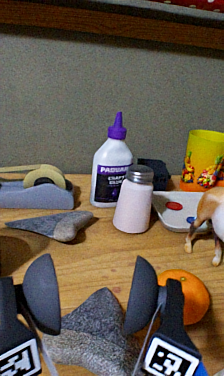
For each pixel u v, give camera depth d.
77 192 0.565
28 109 0.564
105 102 0.588
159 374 0.120
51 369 0.110
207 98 0.631
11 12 0.468
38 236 0.427
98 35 0.525
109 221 0.484
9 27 0.490
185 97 0.619
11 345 0.105
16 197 0.476
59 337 0.254
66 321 0.276
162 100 0.612
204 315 0.331
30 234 0.430
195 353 0.111
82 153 0.633
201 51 0.578
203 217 0.368
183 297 0.143
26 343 0.109
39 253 0.394
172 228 0.465
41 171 0.479
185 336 0.116
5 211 0.478
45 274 0.129
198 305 0.292
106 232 0.454
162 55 0.566
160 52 0.563
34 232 0.435
